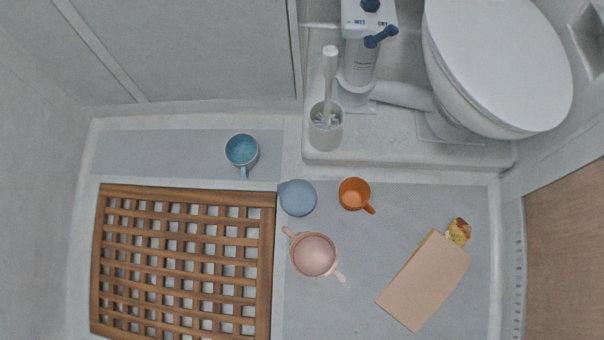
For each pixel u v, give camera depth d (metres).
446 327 0.807
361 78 0.760
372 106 0.872
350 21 0.561
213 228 0.939
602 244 0.434
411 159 0.858
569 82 0.497
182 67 0.745
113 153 0.963
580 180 0.521
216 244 0.885
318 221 0.898
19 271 0.609
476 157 0.850
